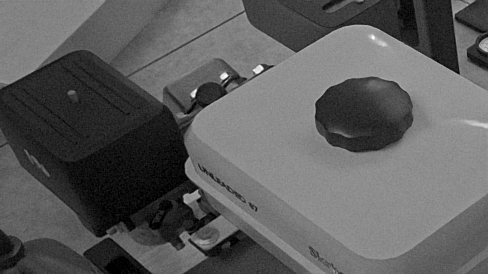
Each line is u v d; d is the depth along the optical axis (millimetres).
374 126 720
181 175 847
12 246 1655
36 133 801
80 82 836
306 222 705
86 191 796
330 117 729
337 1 892
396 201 699
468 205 699
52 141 792
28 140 807
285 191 719
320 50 811
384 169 719
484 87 2096
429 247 686
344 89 747
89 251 783
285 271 810
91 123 802
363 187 710
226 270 823
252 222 763
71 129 799
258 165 737
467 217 699
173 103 929
